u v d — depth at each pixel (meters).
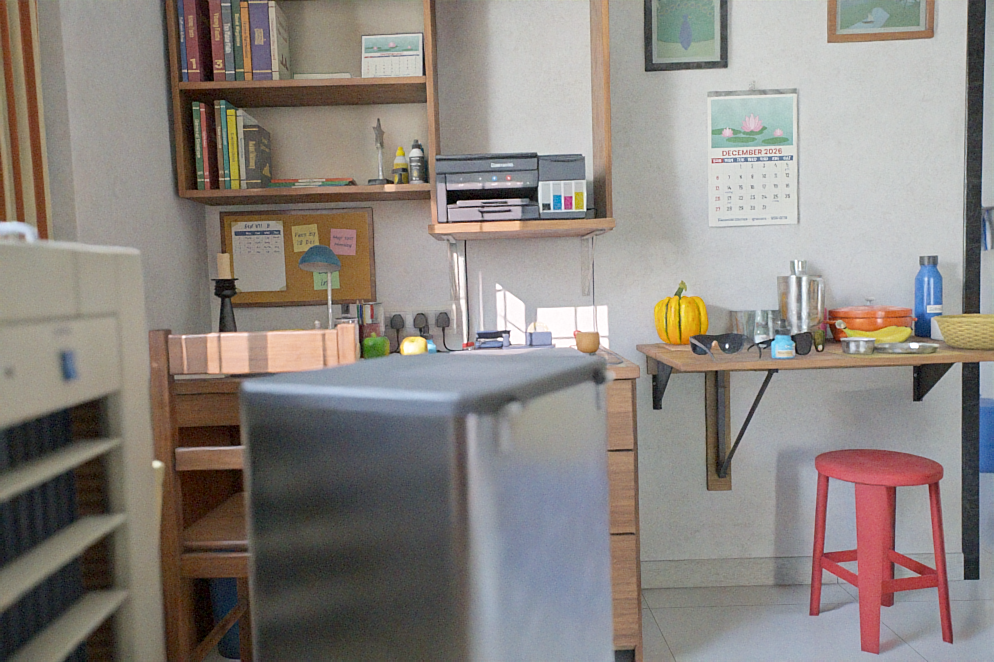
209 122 2.109
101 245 1.688
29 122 1.455
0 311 0.622
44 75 1.575
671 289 2.332
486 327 2.335
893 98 2.299
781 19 2.281
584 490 0.890
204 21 2.113
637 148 2.303
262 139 2.112
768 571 2.379
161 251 1.992
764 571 2.379
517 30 2.278
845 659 1.924
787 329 1.827
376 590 0.744
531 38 2.280
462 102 2.291
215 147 2.148
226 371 1.516
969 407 2.353
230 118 2.072
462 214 1.933
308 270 2.203
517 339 2.339
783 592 2.330
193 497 2.040
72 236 1.596
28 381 0.658
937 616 2.149
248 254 2.301
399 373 0.855
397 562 0.729
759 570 2.379
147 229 1.916
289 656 0.806
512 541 0.734
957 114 2.302
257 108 2.280
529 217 1.934
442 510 0.700
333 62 2.273
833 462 2.048
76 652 0.845
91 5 1.690
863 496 1.959
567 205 1.942
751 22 2.281
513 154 1.922
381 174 2.231
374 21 2.266
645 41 2.267
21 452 0.755
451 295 2.320
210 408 1.775
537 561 0.782
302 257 2.129
